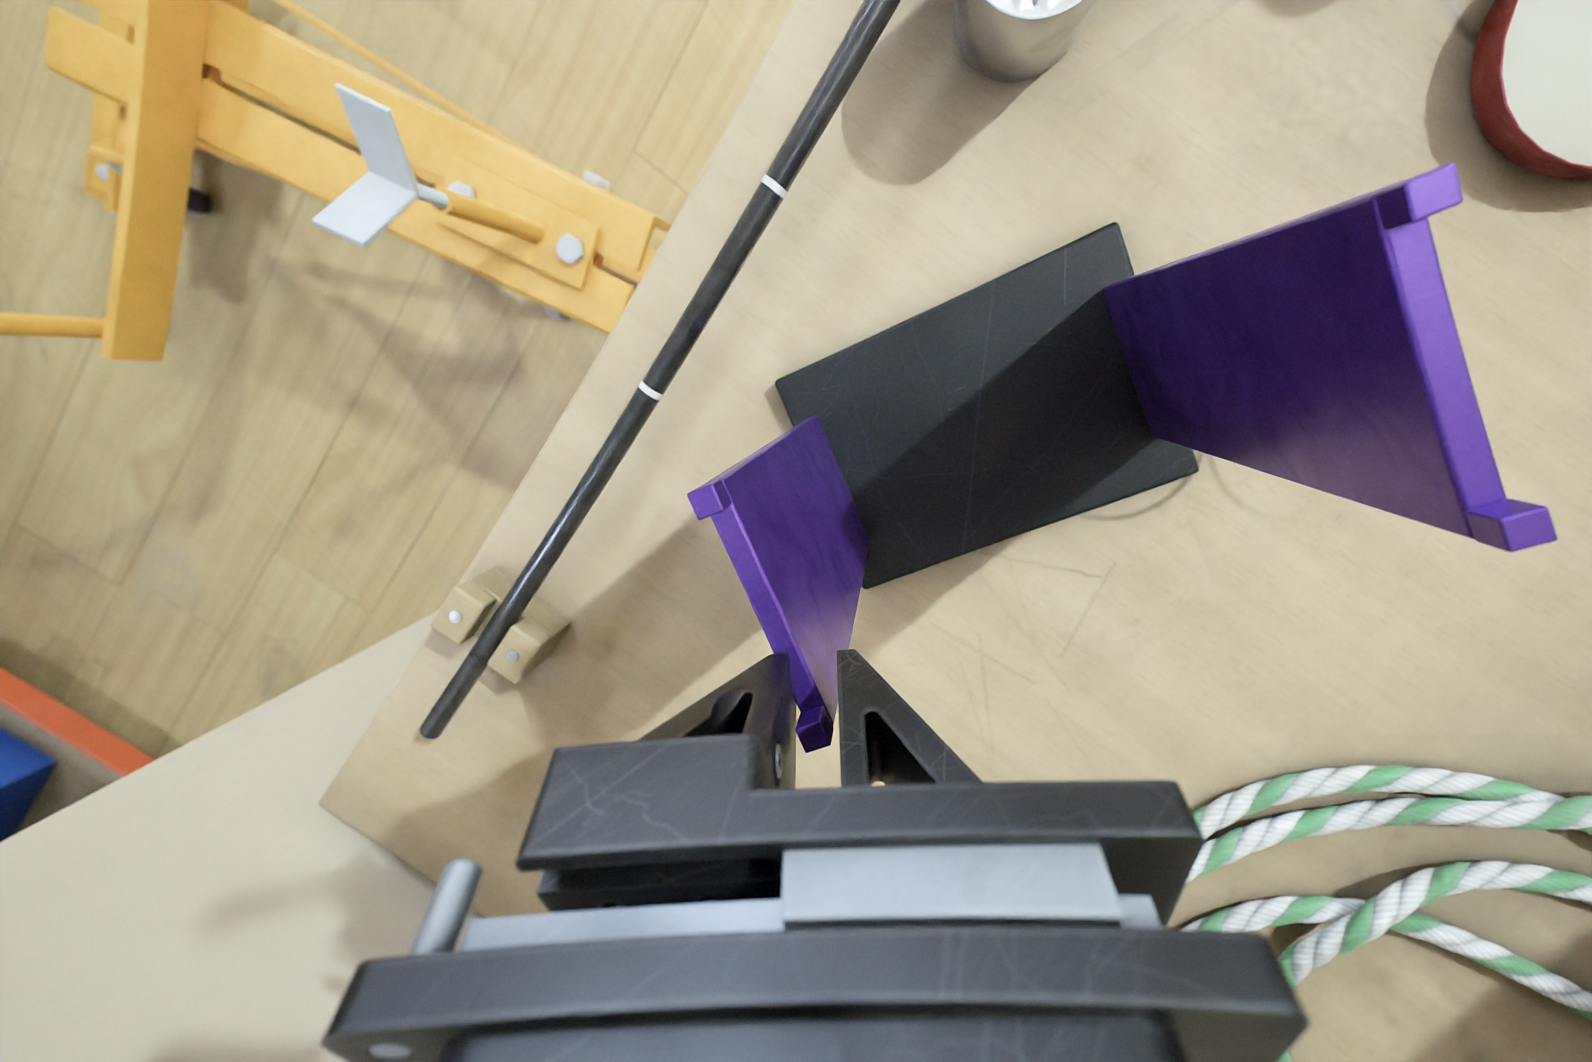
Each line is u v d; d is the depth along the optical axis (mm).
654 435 316
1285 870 321
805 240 288
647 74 1027
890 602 318
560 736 360
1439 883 300
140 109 608
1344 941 305
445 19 1051
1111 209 270
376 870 393
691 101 1027
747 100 279
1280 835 306
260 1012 324
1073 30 239
